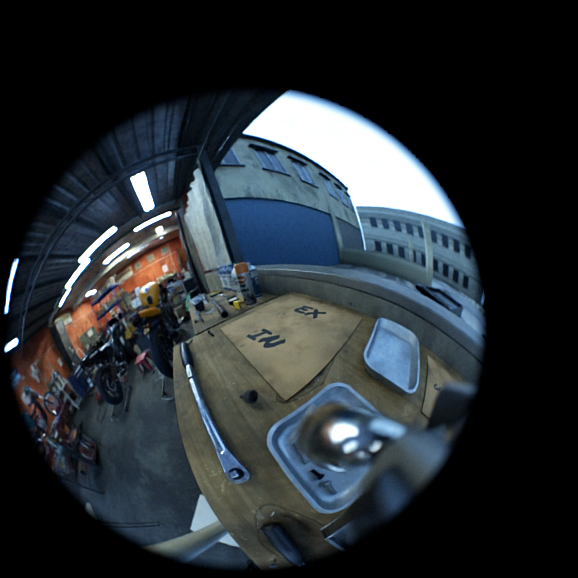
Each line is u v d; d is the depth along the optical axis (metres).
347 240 5.023
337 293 0.395
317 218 3.603
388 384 0.101
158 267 5.240
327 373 0.200
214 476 0.090
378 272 3.075
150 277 5.216
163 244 4.852
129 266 4.309
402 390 0.064
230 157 1.224
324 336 0.277
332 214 3.710
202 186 0.714
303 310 0.405
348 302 0.363
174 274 5.445
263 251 3.325
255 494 0.058
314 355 0.243
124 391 1.348
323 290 0.453
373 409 0.084
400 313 0.165
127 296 6.477
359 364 0.180
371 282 0.242
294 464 0.089
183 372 0.311
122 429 0.699
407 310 0.135
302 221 3.412
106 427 0.609
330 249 4.510
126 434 0.653
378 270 3.265
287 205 2.930
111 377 1.138
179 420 0.188
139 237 2.670
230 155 1.153
